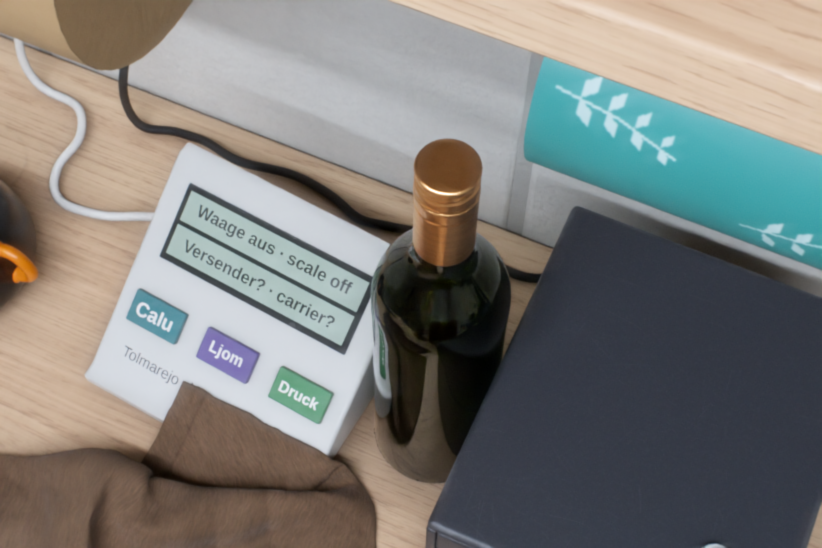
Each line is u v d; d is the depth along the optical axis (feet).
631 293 2.568
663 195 1.592
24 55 3.344
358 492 2.906
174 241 2.951
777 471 2.406
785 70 0.853
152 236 2.972
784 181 1.500
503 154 3.029
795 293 2.570
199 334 2.955
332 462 2.895
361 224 3.240
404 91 2.990
